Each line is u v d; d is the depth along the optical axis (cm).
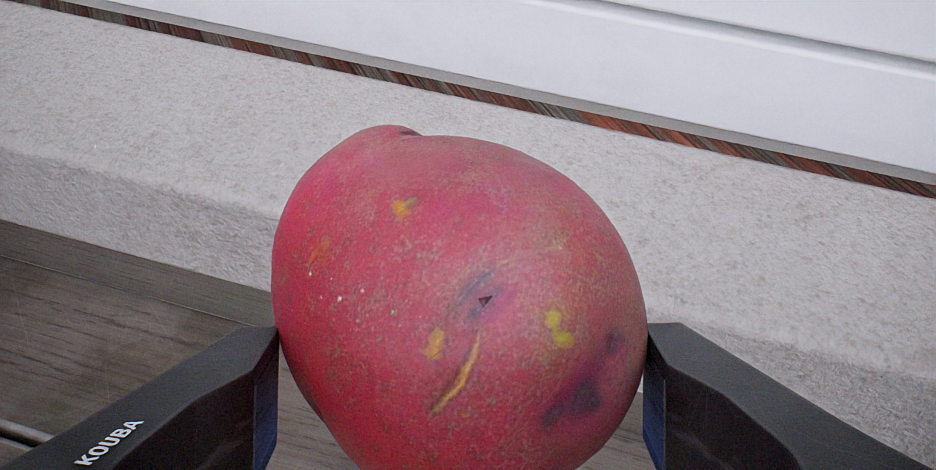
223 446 13.2
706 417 13.4
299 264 14.8
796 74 33.2
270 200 31.6
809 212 33.3
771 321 28.3
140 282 40.4
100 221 34.6
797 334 28.0
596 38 34.8
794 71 33.2
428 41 37.2
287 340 15.0
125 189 32.8
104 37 40.5
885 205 34.1
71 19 41.7
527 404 13.1
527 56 36.2
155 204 32.9
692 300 28.8
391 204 14.5
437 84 42.0
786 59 32.9
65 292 41.0
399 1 36.4
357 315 13.6
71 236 35.9
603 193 33.3
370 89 38.4
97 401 36.1
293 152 34.1
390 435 13.2
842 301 29.3
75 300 40.7
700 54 33.9
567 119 40.3
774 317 28.5
